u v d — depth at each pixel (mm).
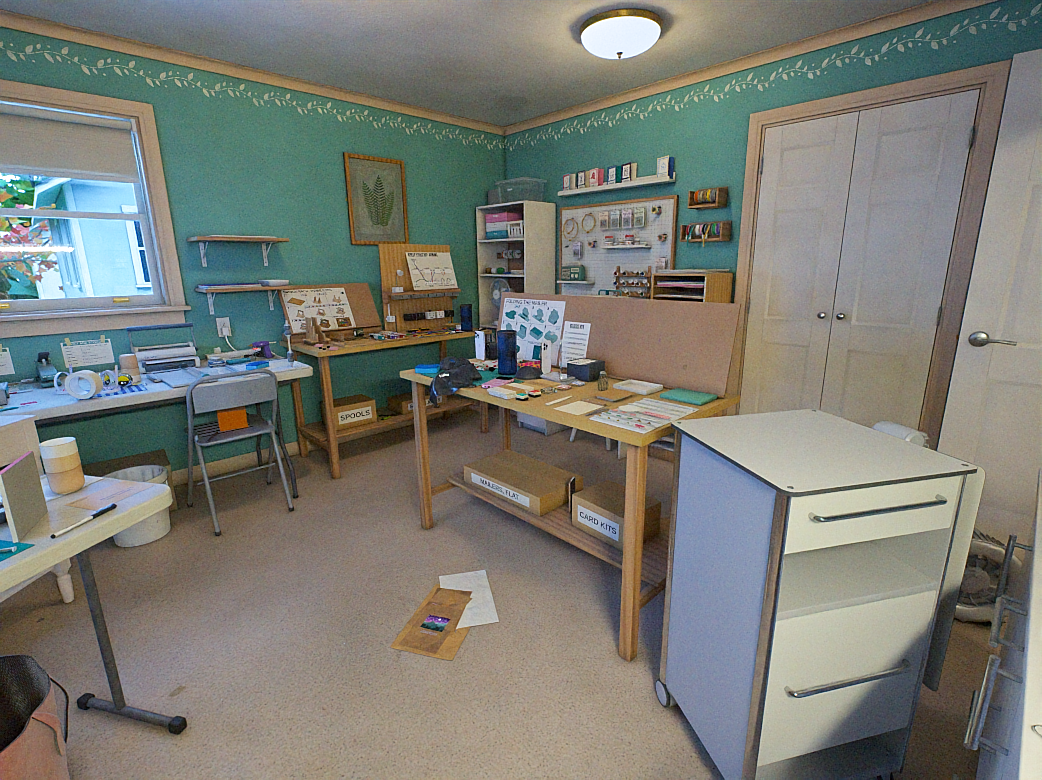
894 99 2412
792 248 2856
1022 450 2010
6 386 2083
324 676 1603
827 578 1091
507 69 2975
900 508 961
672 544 1348
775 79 2768
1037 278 1896
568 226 3950
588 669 1620
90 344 2640
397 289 3513
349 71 2976
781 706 1051
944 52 2265
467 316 3605
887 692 1119
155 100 2663
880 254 2567
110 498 1248
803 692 1023
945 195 2347
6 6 2179
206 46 2610
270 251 3175
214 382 2401
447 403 3920
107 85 2523
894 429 1190
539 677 1591
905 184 2445
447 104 3618
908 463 1020
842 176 2624
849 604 1026
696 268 3283
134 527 2338
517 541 2371
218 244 2972
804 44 2625
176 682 1585
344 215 3465
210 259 2956
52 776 1147
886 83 2430
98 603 1379
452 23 2395
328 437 3024
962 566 1117
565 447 3568
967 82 2220
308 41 2569
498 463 2503
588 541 1962
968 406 2100
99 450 2739
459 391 1998
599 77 3120
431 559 2234
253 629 1814
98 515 1158
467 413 4402
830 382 2833
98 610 1380
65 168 2482
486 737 1391
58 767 1174
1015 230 1912
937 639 1183
